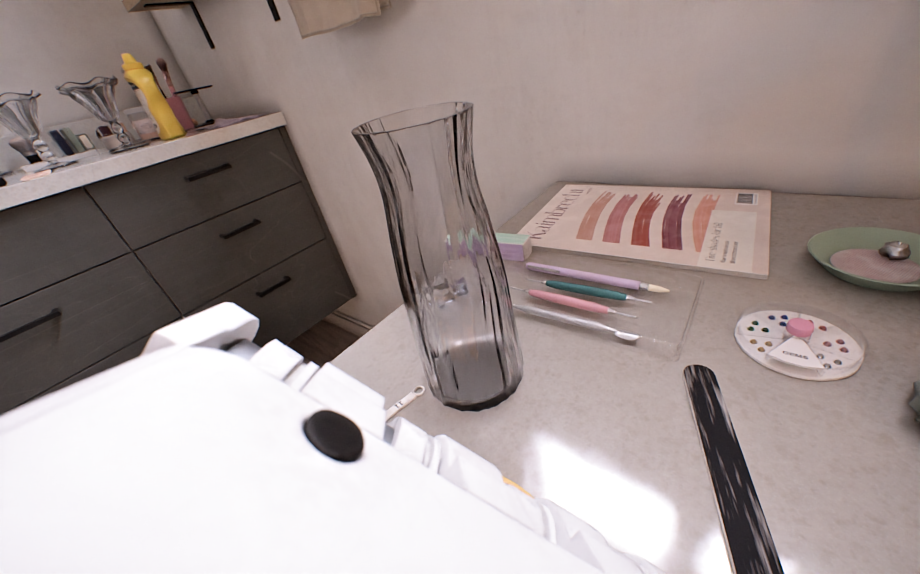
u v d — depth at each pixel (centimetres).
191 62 123.2
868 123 39.9
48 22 106.1
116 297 88.4
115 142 103.7
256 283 113.1
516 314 36.7
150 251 91.6
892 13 35.2
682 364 28.1
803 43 39.6
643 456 22.9
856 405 23.1
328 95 90.6
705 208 46.2
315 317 131.4
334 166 105.5
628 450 23.4
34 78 106.2
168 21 117.8
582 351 31.1
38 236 76.8
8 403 78.5
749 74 43.4
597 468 22.9
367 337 38.1
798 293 32.0
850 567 17.1
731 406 24.6
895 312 28.5
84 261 82.9
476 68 63.6
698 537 19.0
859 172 42.3
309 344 165.2
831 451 21.2
